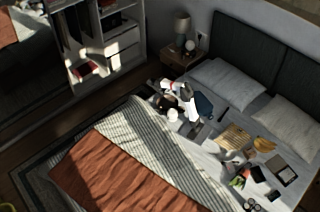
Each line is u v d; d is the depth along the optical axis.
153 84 2.003
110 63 3.251
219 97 2.376
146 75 3.427
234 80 2.330
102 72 3.349
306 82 2.027
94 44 3.172
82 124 2.877
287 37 2.026
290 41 2.024
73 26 2.709
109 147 1.932
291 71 2.098
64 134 2.786
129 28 3.126
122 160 1.858
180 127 2.150
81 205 1.653
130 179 1.757
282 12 1.930
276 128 2.008
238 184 1.743
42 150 2.638
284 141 1.972
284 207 1.655
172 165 1.835
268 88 2.416
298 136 1.916
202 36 2.816
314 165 1.866
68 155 1.898
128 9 3.196
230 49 2.518
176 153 1.881
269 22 2.084
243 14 2.248
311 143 1.882
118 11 3.006
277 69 2.212
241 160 1.927
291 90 2.200
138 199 1.657
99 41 3.005
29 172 2.453
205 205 1.631
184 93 1.813
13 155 2.590
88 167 1.807
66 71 2.699
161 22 3.240
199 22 2.740
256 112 2.152
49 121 2.914
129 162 1.847
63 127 2.855
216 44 2.634
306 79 2.012
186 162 1.817
